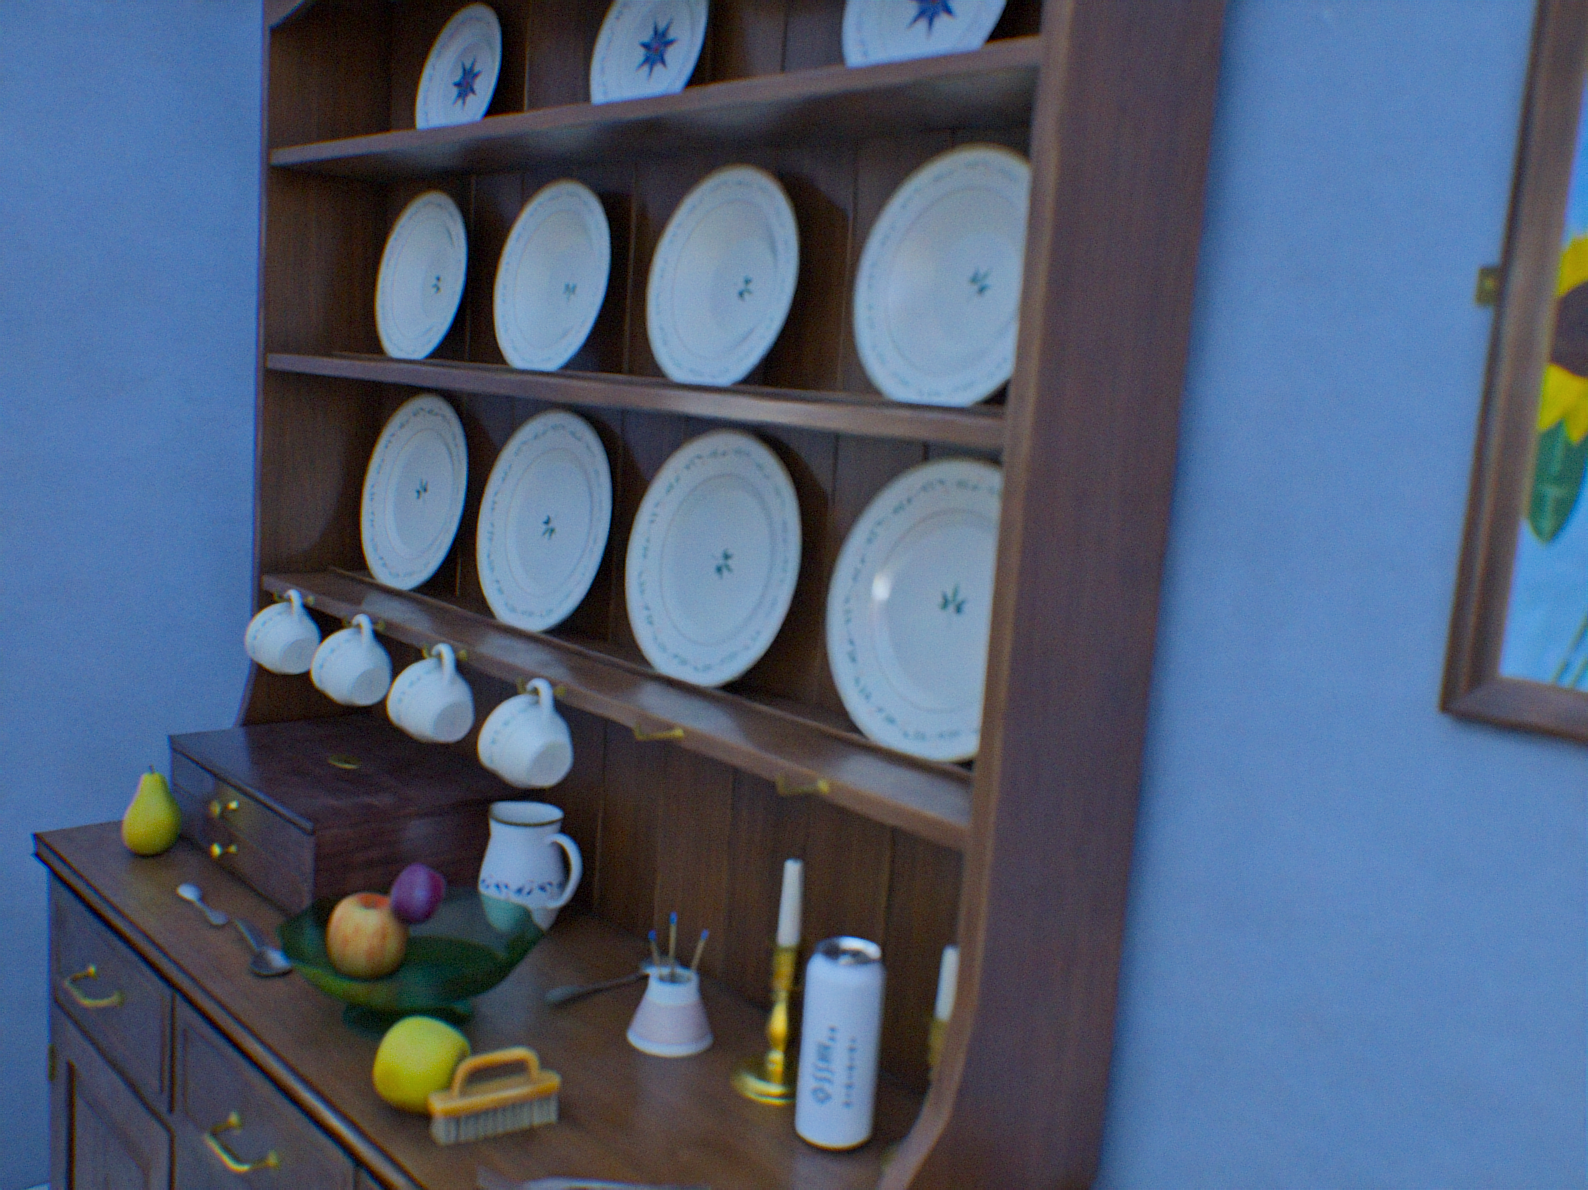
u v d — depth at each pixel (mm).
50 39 2051
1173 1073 1208
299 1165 1355
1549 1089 990
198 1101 1536
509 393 1519
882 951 1393
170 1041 1594
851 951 1270
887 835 1380
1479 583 996
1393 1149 1073
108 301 2155
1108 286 1054
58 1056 1895
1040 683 1073
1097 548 1094
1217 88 1138
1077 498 1068
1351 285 1066
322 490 2039
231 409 2299
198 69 2188
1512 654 991
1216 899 1171
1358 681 1076
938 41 1257
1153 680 1205
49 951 1910
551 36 1725
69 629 2190
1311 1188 1122
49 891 1898
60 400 2132
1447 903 1035
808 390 1431
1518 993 1002
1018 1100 1137
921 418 1100
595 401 1407
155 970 1573
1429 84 1018
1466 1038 1030
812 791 1207
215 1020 1461
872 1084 1257
